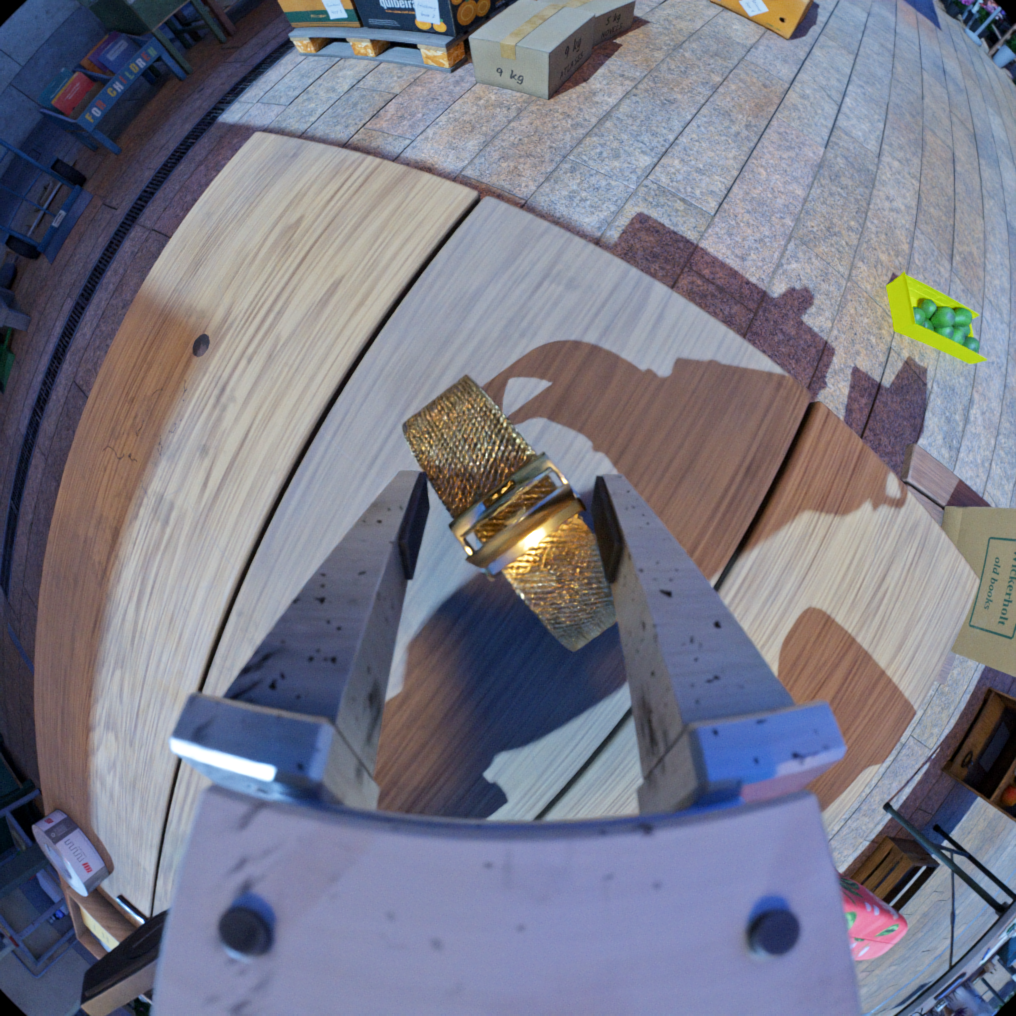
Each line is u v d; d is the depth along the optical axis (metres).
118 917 0.236
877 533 0.194
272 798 0.051
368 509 0.112
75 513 0.223
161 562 0.217
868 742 0.195
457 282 0.204
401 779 0.211
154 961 0.066
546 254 0.201
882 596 0.194
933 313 0.809
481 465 0.126
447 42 0.811
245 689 0.063
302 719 0.056
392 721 0.210
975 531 0.392
